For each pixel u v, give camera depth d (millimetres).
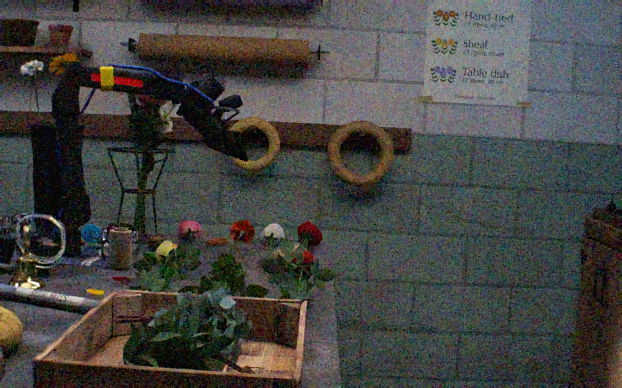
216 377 983
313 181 3663
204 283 1549
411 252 3680
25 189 3683
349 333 3709
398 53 3617
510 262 3675
